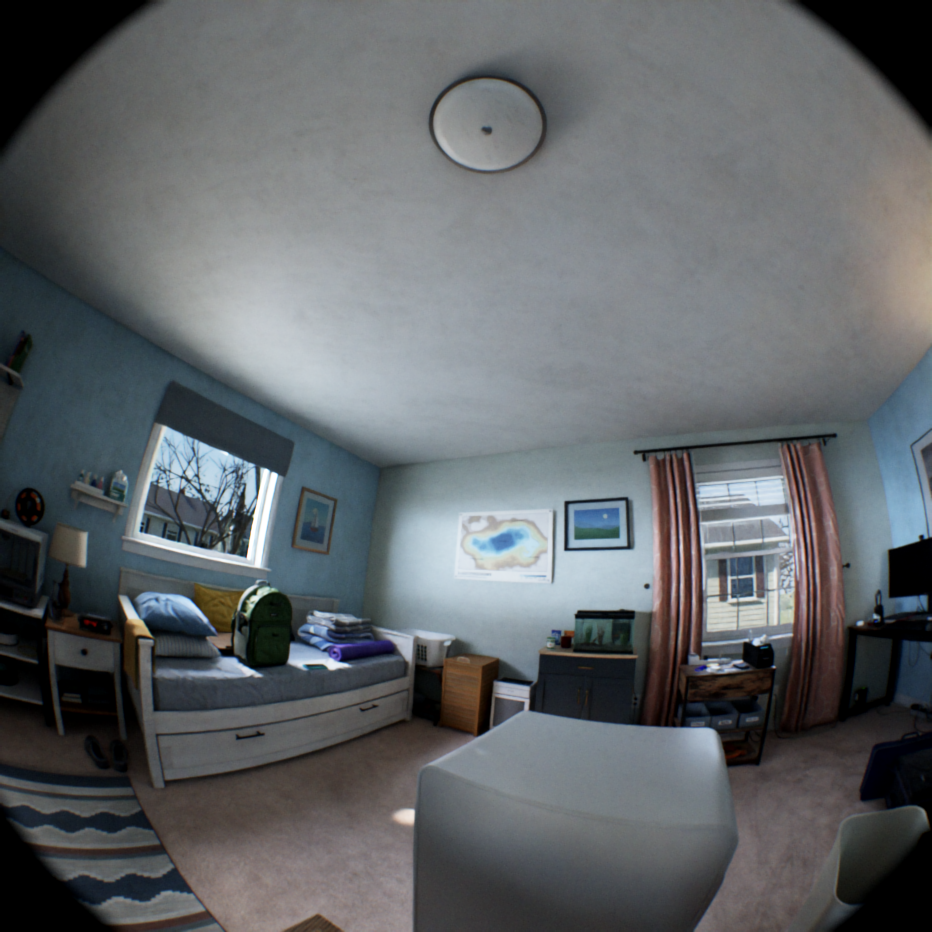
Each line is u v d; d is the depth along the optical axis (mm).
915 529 960
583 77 456
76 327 978
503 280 1312
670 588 2100
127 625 893
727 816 200
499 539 2904
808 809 470
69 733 465
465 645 2748
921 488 897
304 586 2737
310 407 2519
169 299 1236
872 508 1427
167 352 1673
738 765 1128
